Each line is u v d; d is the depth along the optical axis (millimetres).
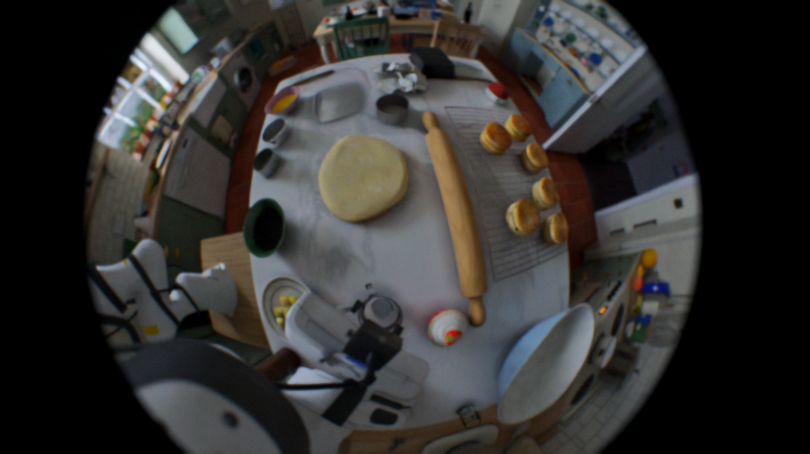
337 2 1144
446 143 322
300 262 330
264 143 384
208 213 996
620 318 240
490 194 353
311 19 1426
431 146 333
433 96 403
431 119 342
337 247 335
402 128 381
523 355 187
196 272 738
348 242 337
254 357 620
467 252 288
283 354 257
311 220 344
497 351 290
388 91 395
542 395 164
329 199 328
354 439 226
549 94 1220
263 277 322
